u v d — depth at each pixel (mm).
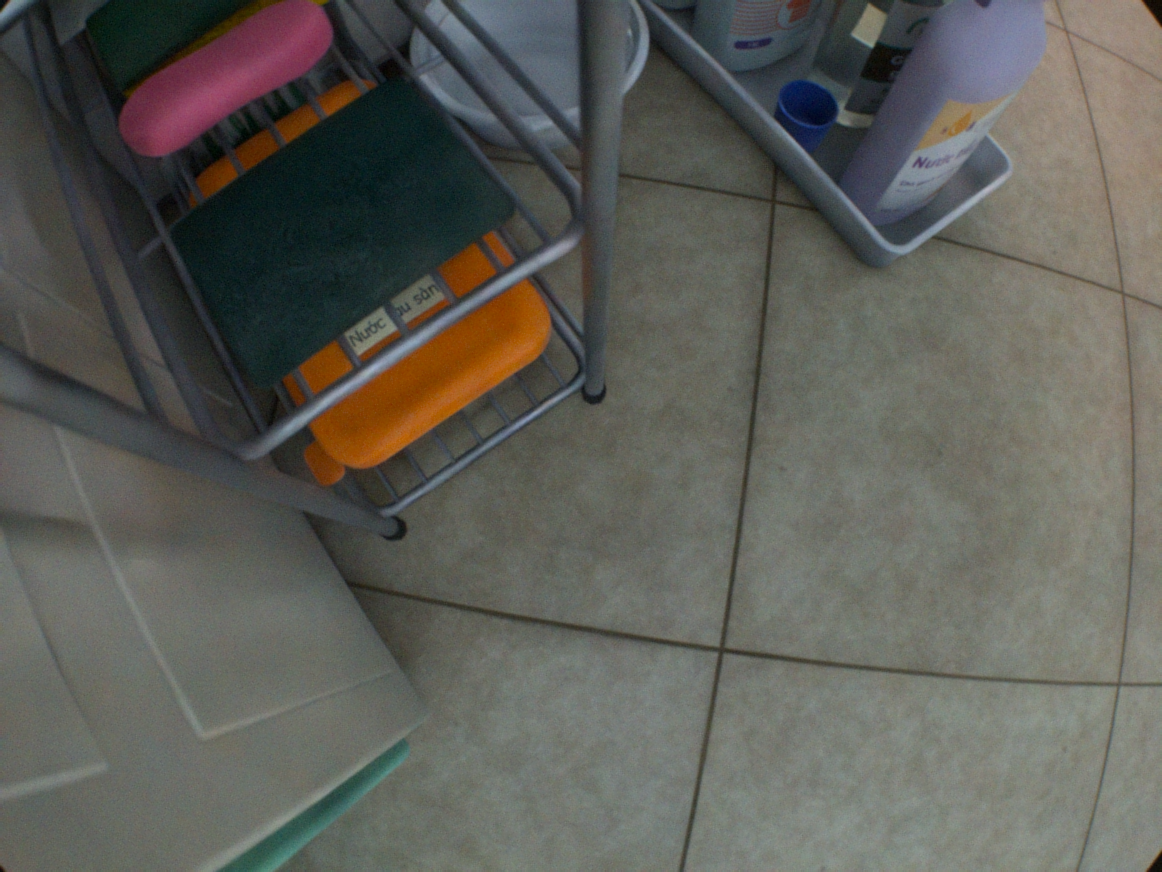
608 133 175
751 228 457
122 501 194
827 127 430
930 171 383
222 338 441
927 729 386
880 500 417
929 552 410
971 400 431
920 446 424
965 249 455
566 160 468
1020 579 405
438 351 320
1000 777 377
